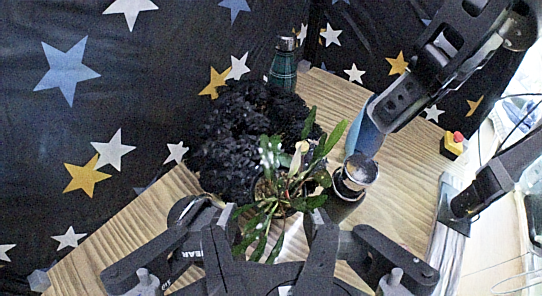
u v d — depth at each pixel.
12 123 0.153
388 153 0.509
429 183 0.422
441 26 0.068
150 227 0.364
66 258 0.266
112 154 0.321
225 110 0.304
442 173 0.439
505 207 0.924
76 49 0.204
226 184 0.282
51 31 0.164
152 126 0.378
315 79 0.768
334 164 0.492
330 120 0.607
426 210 0.368
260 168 0.284
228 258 0.072
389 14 0.527
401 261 0.058
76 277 0.242
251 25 0.476
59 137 0.224
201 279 0.064
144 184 0.419
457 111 0.504
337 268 0.306
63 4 0.161
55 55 0.181
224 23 0.406
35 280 0.181
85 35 0.206
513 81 1.247
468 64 0.073
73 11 0.177
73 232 0.281
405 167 0.470
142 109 0.343
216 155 0.282
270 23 0.532
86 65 0.226
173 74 0.367
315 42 0.738
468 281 0.625
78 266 0.262
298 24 0.656
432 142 0.529
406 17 0.493
